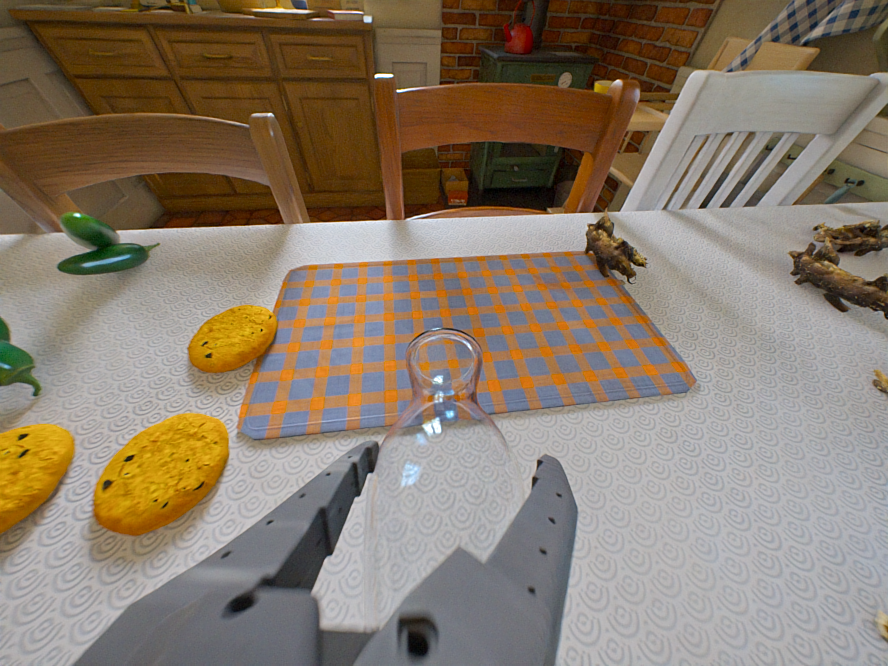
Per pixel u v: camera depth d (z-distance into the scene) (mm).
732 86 407
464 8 1627
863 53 783
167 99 1434
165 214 1856
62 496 191
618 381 258
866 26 730
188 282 329
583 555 179
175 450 201
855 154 797
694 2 1182
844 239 393
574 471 211
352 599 163
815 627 161
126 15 1199
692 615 163
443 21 1658
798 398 256
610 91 391
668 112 1323
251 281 334
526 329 295
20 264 340
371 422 227
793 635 159
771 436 232
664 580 172
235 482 199
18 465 188
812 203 888
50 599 159
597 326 300
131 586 164
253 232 395
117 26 1240
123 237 380
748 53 892
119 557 172
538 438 226
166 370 255
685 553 181
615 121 391
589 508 196
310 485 84
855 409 250
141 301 308
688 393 256
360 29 1315
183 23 1235
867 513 199
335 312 302
